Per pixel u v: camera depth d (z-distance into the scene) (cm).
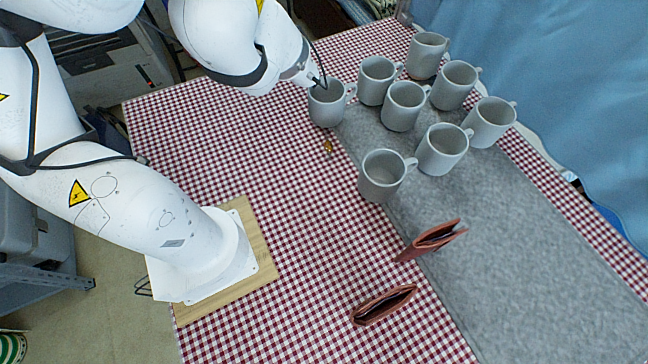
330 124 60.6
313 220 54.0
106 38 161.7
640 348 44.8
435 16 74.4
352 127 63.8
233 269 44.0
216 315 46.2
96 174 24.8
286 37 36.7
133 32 129.4
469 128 54.2
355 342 44.8
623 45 44.6
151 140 61.7
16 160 23.6
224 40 26.5
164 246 29.7
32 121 22.1
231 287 47.0
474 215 54.6
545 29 52.1
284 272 49.5
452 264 50.3
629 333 45.8
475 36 65.7
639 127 46.7
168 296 40.6
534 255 51.3
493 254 51.2
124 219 24.3
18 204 99.3
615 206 54.9
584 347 44.7
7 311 103.7
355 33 79.6
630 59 44.8
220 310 46.5
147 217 25.2
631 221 53.0
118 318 113.5
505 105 56.5
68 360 106.7
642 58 43.2
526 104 61.7
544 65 54.3
